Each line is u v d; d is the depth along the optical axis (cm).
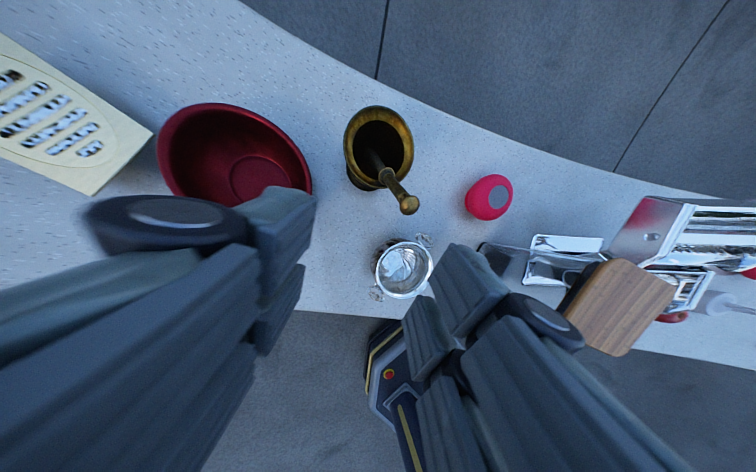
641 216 32.8
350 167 23.9
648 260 32.1
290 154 28.4
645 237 32.4
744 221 34.4
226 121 25.6
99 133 24.1
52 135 24.8
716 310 59.5
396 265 36.9
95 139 24.2
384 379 78.7
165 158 24.0
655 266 37.0
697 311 60.8
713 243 33.2
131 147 24.7
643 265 32.8
